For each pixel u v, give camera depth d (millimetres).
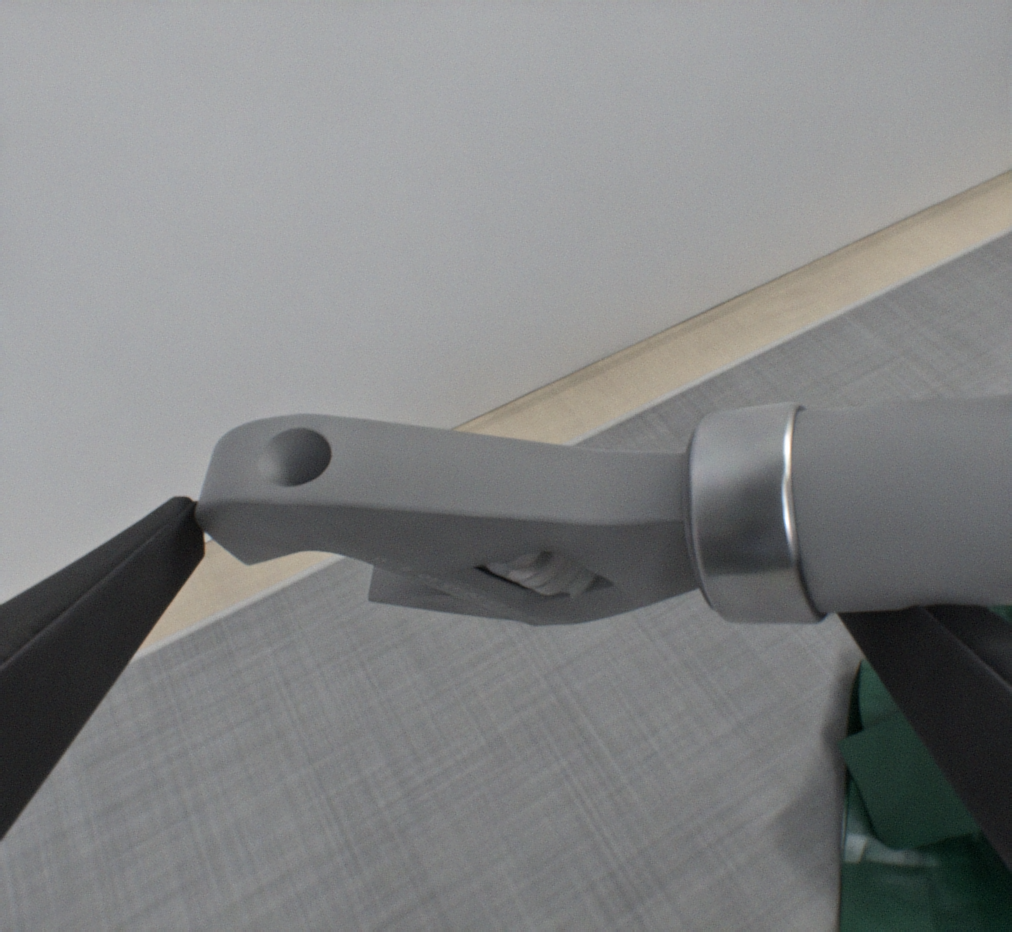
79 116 283
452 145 362
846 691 393
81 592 93
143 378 365
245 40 292
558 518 102
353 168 346
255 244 348
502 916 344
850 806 355
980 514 84
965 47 493
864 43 448
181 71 289
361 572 441
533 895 348
